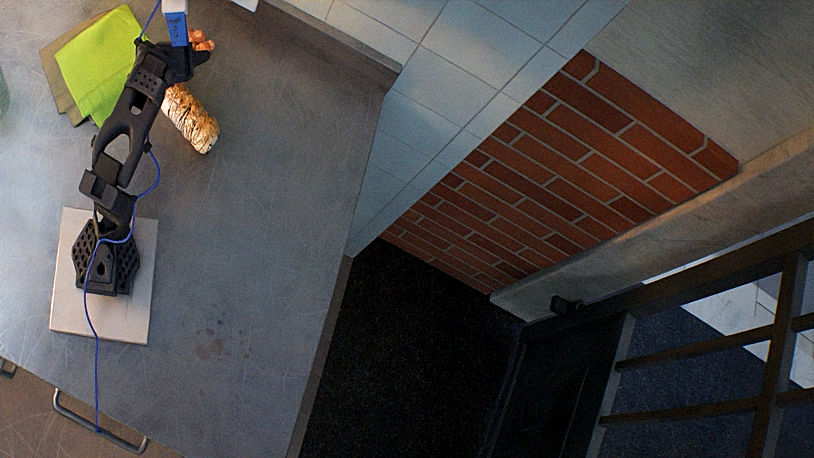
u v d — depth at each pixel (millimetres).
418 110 1278
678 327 2173
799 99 884
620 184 1307
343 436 2021
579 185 1387
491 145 1431
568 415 1624
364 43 1184
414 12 1054
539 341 1967
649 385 2125
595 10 859
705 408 1122
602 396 1493
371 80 1237
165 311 1150
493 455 1945
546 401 1765
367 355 2072
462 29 1032
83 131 1197
